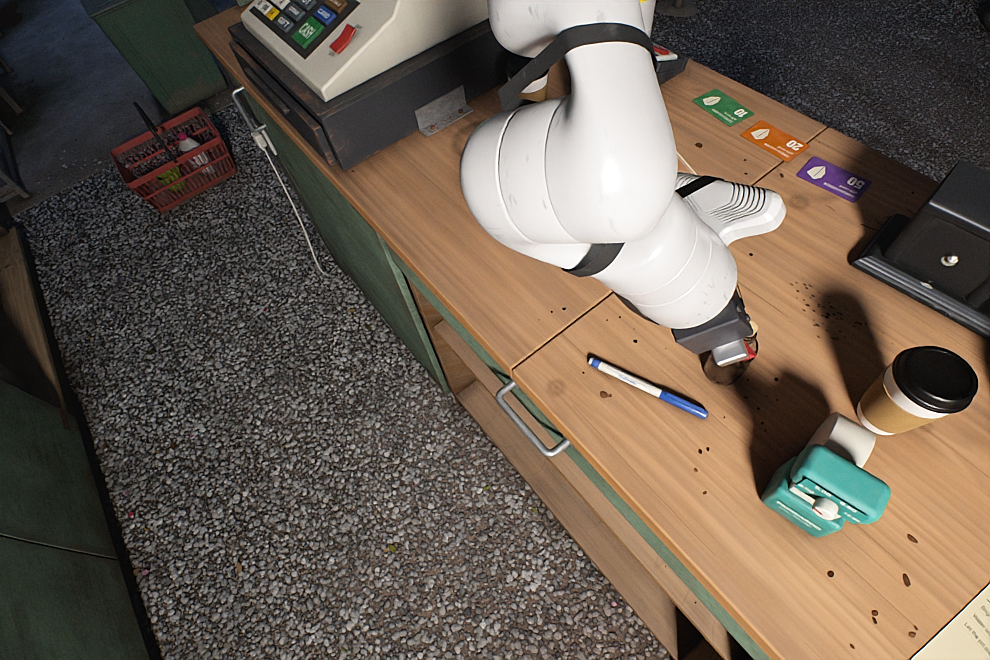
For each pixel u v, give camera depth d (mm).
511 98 231
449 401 1590
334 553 1382
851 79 2226
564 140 209
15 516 1116
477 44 830
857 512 392
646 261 282
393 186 802
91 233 2202
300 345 1766
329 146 798
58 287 2050
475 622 1260
